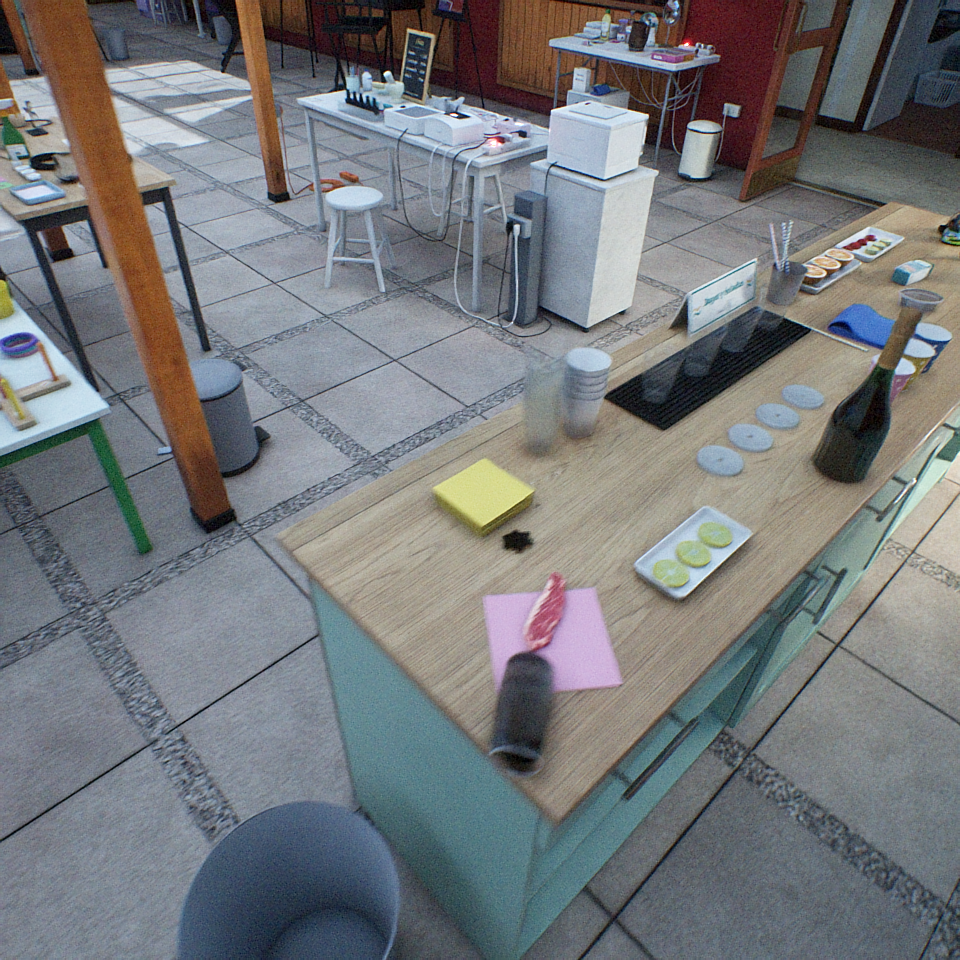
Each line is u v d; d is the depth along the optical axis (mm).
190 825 1631
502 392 3030
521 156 3206
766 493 1205
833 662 2011
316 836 1300
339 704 1382
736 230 4508
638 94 5810
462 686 907
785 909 1521
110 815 1643
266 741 1794
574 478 1225
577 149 3016
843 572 1337
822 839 1638
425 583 1037
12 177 2711
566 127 3004
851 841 1634
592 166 3002
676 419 1350
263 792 1694
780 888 1553
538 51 6337
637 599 1022
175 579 2197
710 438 1321
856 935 1484
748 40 5008
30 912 1484
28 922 1469
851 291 1816
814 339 1618
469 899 1315
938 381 1492
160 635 2035
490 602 1010
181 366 1976
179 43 9067
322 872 1393
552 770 823
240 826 1195
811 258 1974
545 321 3519
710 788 1725
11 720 1821
